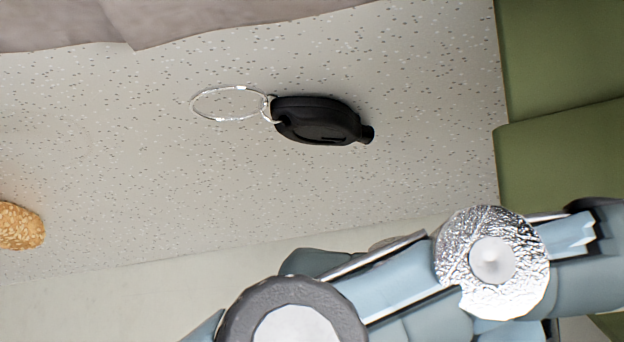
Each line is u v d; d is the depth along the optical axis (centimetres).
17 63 34.8
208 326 15.2
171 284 53.3
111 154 41.6
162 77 35.5
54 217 48.4
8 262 54.8
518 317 15.9
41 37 32.9
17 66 35.0
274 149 40.8
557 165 24.6
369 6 31.1
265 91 36.3
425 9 31.2
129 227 49.4
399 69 34.7
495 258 15.3
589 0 26.1
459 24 32.0
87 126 39.2
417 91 36.1
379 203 45.9
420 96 36.4
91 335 54.6
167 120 38.6
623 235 15.6
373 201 45.7
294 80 35.5
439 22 31.9
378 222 48.1
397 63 34.3
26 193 45.7
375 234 48.5
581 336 42.1
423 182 43.6
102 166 42.7
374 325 14.9
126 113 38.1
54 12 31.4
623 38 25.2
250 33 32.7
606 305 15.8
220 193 45.2
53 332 56.0
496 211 15.6
